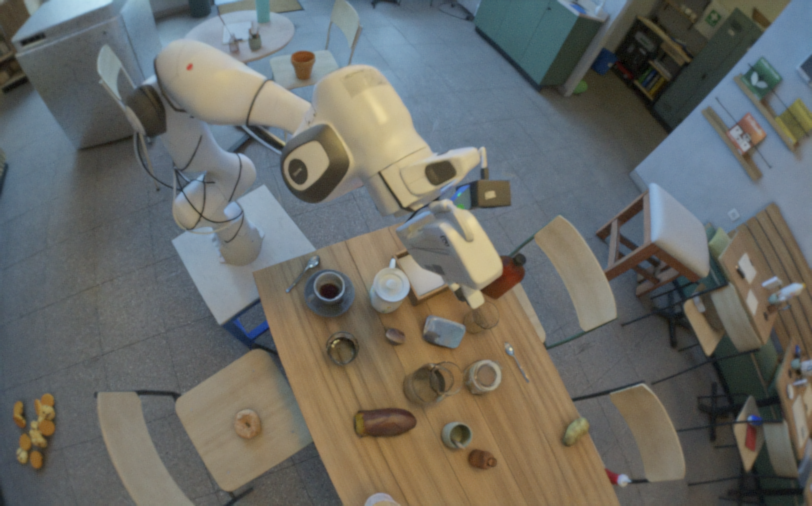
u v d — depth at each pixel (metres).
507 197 0.379
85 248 1.456
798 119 1.123
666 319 1.996
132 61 1.402
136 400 0.711
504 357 0.894
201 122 0.626
